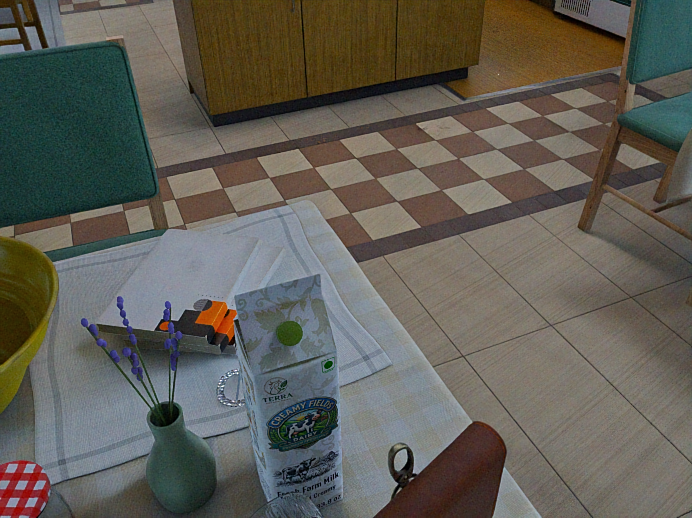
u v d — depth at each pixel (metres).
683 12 1.855
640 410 1.614
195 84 3.152
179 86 3.522
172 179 2.663
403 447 0.423
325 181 2.614
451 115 3.108
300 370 0.475
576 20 4.305
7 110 1.249
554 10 4.415
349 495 0.615
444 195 2.497
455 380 1.714
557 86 3.369
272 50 2.901
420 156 2.768
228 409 0.703
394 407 0.702
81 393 0.728
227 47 2.811
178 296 0.792
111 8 4.887
